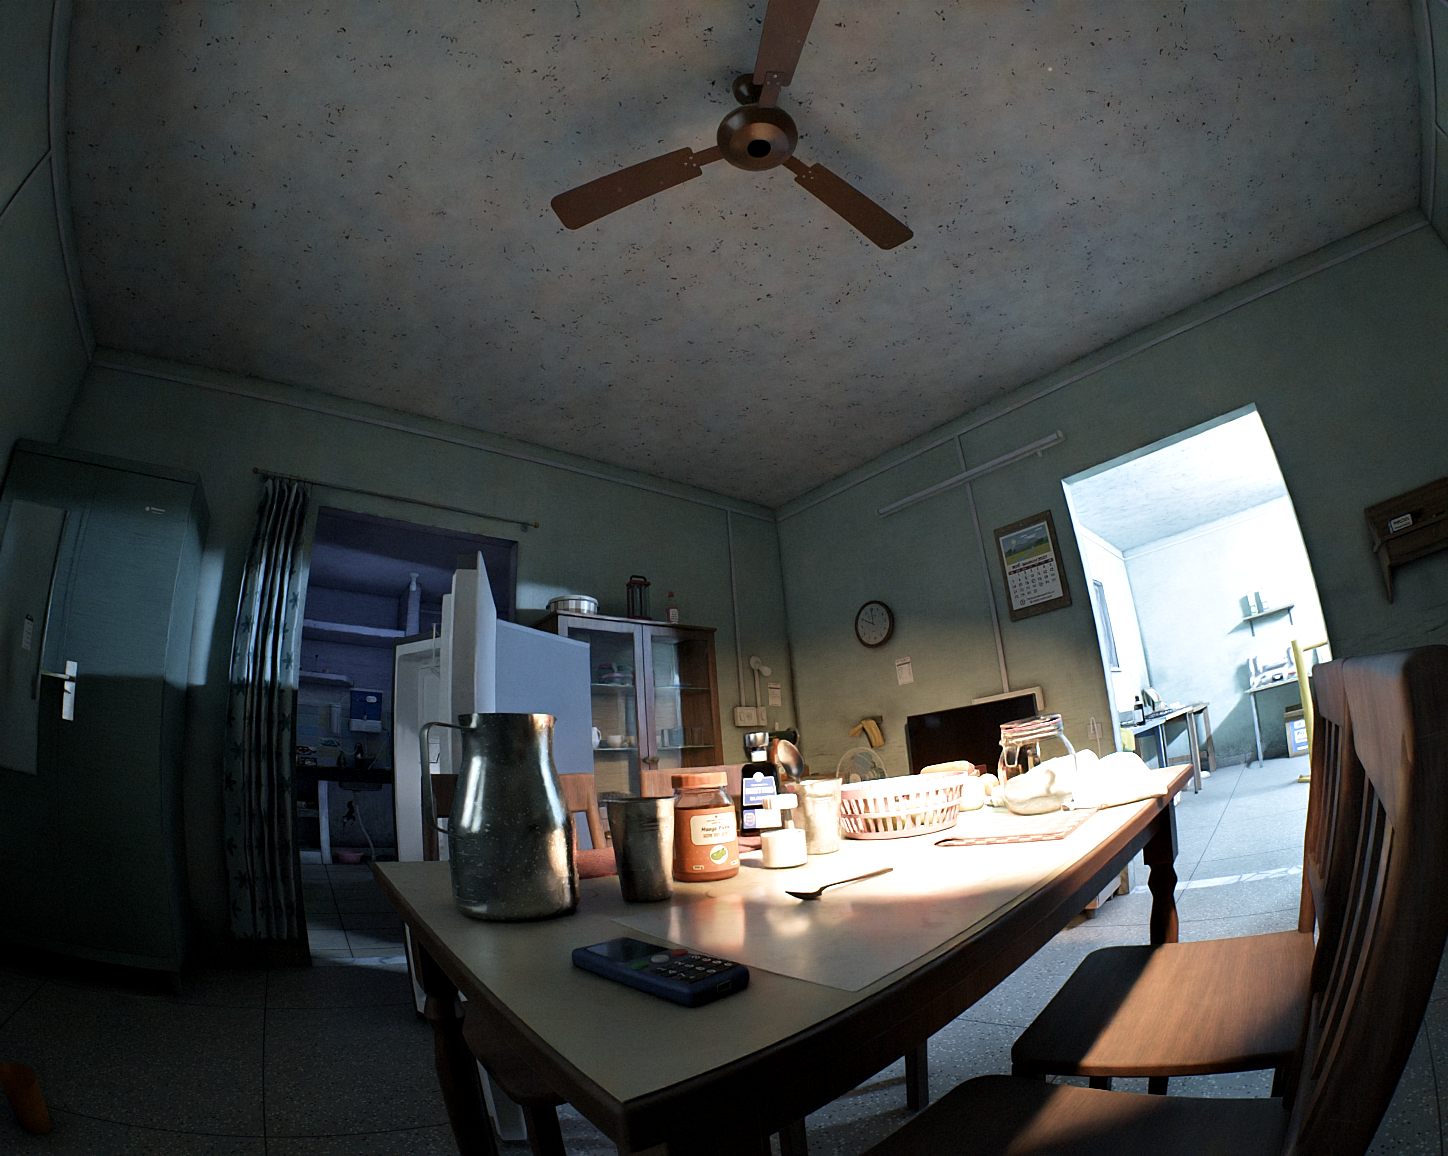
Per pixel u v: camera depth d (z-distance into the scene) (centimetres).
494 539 296.0
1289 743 427.3
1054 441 286.0
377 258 178.8
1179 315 239.0
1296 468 193.9
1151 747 539.4
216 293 165.1
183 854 145.8
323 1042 111.8
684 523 382.7
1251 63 106.9
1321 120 116.6
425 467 275.7
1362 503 169.3
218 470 200.2
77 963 84.5
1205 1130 29.4
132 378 170.9
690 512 388.6
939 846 69.2
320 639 492.5
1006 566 299.8
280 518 210.3
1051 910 41.7
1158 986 63.8
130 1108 40.4
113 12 42.8
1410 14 52.7
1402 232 141.6
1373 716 19.9
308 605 497.8
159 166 102.2
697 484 395.7
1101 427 269.4
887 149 165.8
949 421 340.3
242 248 151.0
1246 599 514.8
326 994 147.0
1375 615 161.1
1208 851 244.1
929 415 333.9
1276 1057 35.1
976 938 34.0
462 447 292.6
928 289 233.8
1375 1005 9.4
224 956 144.9
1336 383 178.7
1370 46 76.2
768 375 288.0
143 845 114.7
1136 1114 36.8
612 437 328.8
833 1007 26.0
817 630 395.8
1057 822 65.6
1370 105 99.2
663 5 112.9
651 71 133.0
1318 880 51.6
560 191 170.6
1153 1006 58.5
